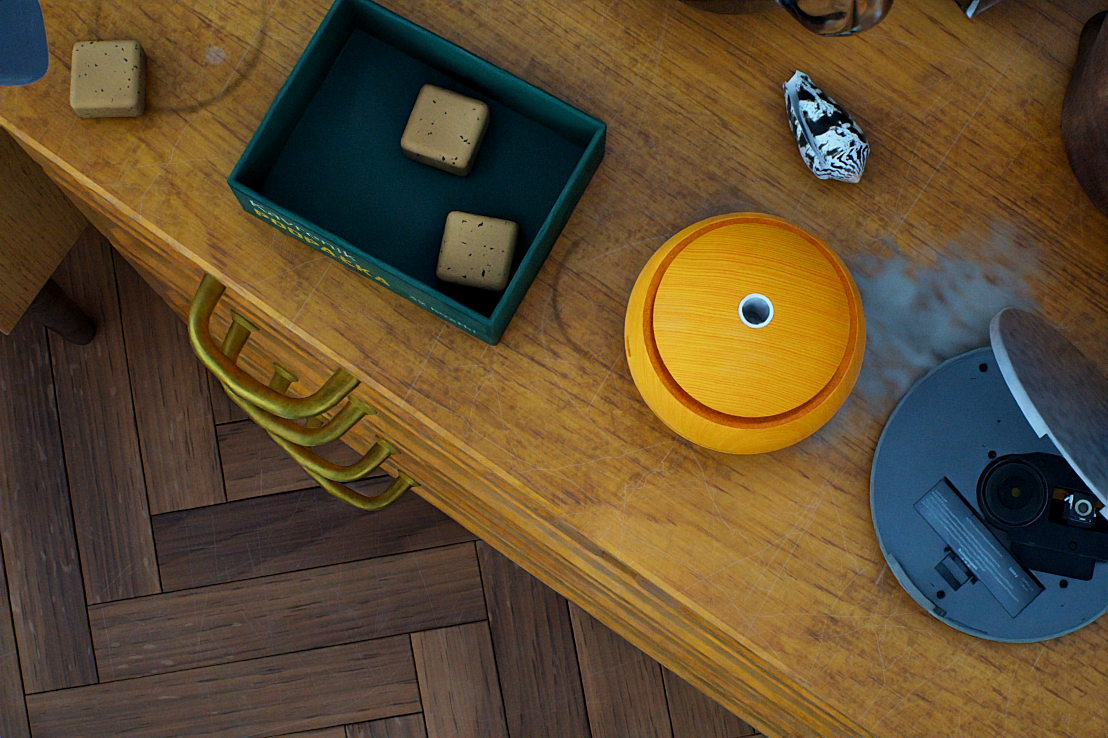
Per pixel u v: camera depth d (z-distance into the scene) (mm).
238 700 1857
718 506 960
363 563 1875
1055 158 984
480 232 951
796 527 959
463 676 1861
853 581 955
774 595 954
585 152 933
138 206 979
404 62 987
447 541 1878
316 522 1880
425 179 978
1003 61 991
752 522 959
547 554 1489
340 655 1863
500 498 1296
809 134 966
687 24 993
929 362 970
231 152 983
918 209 980
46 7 993
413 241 974
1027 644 951
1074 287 975
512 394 967
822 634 952
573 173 931
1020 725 946
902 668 950
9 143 1396
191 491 1884
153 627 1865
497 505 1324
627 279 975
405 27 944
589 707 1857
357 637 1865
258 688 1858
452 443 967
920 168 983
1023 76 990
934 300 974
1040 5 995
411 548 1877
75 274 1911
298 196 977
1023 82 990
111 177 981
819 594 955
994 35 993
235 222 978
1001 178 983
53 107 986
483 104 961
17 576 1871
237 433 1891
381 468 1759
